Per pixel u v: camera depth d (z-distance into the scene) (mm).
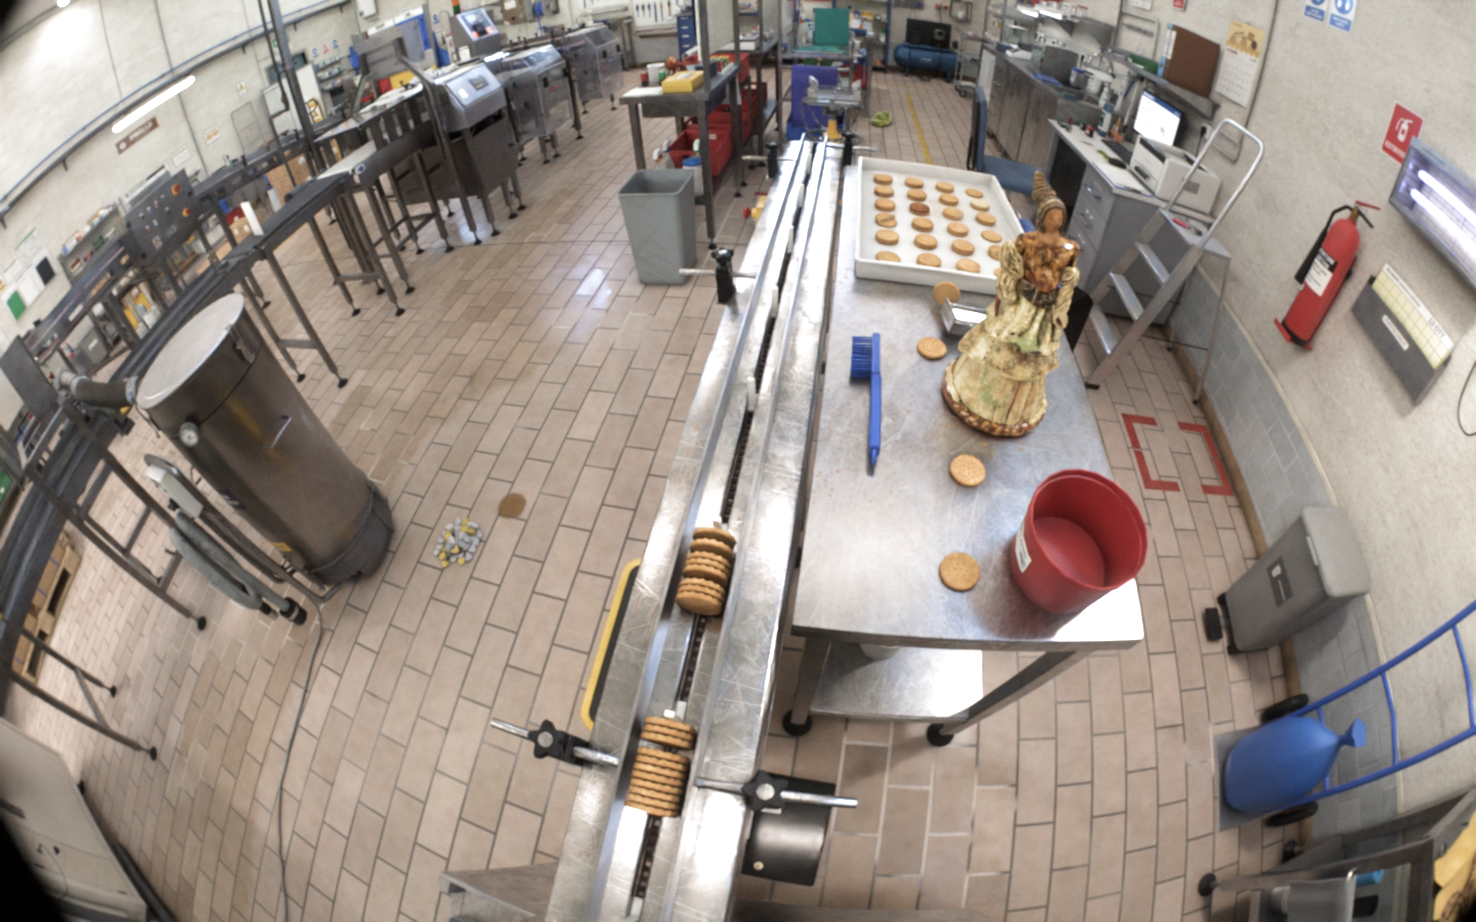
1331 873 332
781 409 811
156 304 3603
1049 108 2717
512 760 1175
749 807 474
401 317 2588
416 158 2534
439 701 1267
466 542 1650
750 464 744
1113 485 583
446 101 2389
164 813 648
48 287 1814
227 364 869
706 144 2373
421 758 1136
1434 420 621
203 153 3985
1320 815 651
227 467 933
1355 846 430
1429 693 430
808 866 867
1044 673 711
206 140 3948
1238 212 1637
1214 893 698
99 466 1807
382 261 3106
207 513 898
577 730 1254
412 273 2923
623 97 2193
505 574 1576
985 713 944
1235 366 1740
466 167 2760
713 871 399
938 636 569
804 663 767
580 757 459
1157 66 1752
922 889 939
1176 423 1945
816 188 1256
